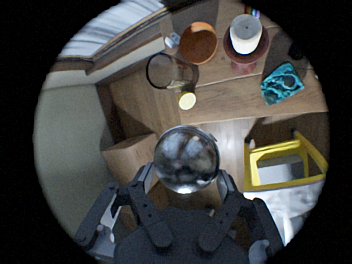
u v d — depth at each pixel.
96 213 0.084
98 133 1.325
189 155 0.124
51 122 0.929
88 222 0.076
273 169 0.734
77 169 1.108
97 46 0.640
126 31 0.576
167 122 1.294
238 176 1.193
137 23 0.533
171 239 0.068
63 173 0.994
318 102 0.321
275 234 0.078
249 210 0.108
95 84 1.285
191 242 0.075
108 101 1.428
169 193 1.670
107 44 0.645
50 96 0.913
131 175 1.170
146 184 0.131
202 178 0.128
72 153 1.080
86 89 1.215
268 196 0.498
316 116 0.776
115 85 1.395
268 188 0.505
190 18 0.382
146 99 1.297
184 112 0.514
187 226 0.085
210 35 0.364
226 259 0.066
